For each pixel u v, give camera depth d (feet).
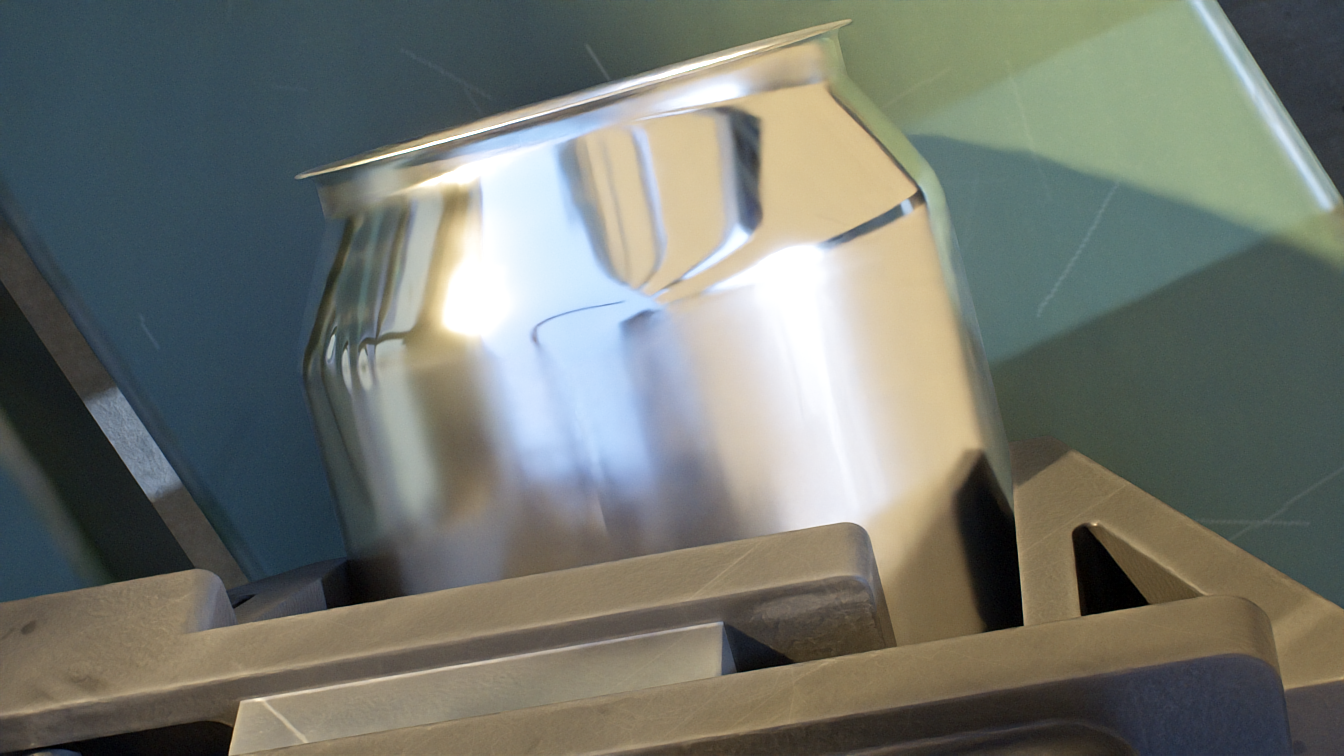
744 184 0.951
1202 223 1.136
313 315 1.006
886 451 0.962
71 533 1.181
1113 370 1.145
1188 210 1.135
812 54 0.992
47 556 1.179
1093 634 0.777
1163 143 1.133
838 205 0.961
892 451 0.963
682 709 0.790
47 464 1.190
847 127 0.986
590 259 0.938
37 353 1.257
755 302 0.941
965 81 1.134
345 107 1.149
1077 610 0.920
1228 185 1.133
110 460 1.262
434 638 0.839
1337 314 1.137
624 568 0.845
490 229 0.950
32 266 2.607
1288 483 1.146
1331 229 1.134
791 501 0.946
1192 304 1.140
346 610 0.859
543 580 0.849
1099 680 0.765
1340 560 1.149
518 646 0.837
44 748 0.865
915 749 0.776
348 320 0.980
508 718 0.804
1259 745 0.775
